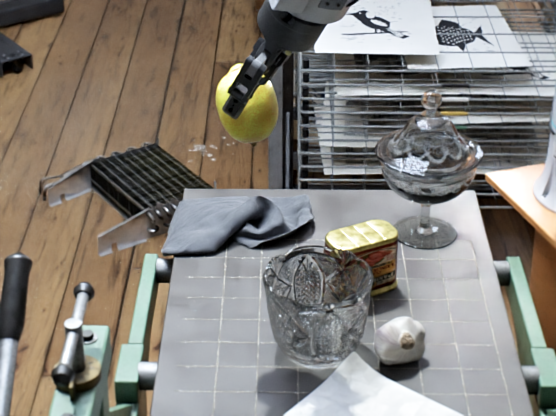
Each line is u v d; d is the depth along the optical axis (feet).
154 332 10.238
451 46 9.883
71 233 11.626
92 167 12.219
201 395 5.092
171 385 5.151
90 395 4.016
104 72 14.859
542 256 6.377
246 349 5.362
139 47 15.522
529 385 5.306
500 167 9.517
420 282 5.804
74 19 16.366
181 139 13.297
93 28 16.083
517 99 9.284
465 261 5.959
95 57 15.259
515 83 9.784
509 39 9.998
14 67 14.785
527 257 11.189
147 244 11.442
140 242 11.459
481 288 5.756
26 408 9.403
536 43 10.247
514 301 5.918
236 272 5.893
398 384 5.132
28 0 16.318
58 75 14.791
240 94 4.858
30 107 14.026
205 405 5.036
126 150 12.501
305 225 6.265
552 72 9.188
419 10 10.270
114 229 11.281
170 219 11.590
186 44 15.589
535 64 10.106
